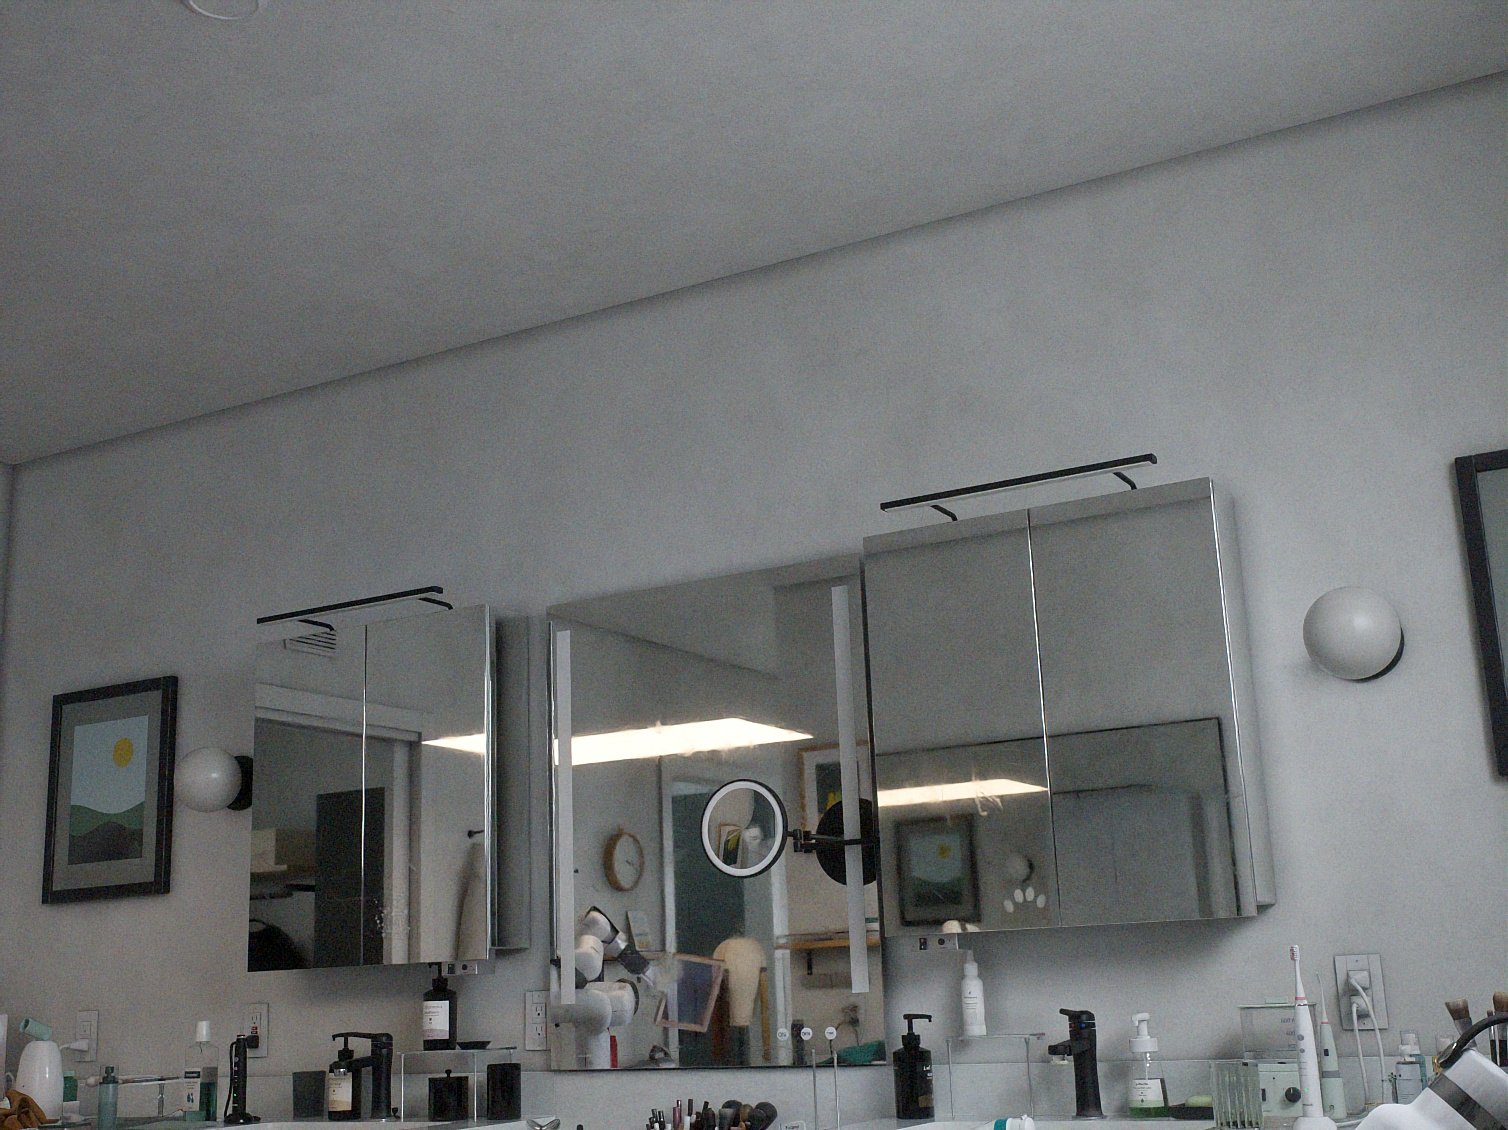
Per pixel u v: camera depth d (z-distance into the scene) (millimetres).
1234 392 3095
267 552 4201
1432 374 2932
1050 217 3338
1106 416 3205
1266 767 2945
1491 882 2741
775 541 3504
